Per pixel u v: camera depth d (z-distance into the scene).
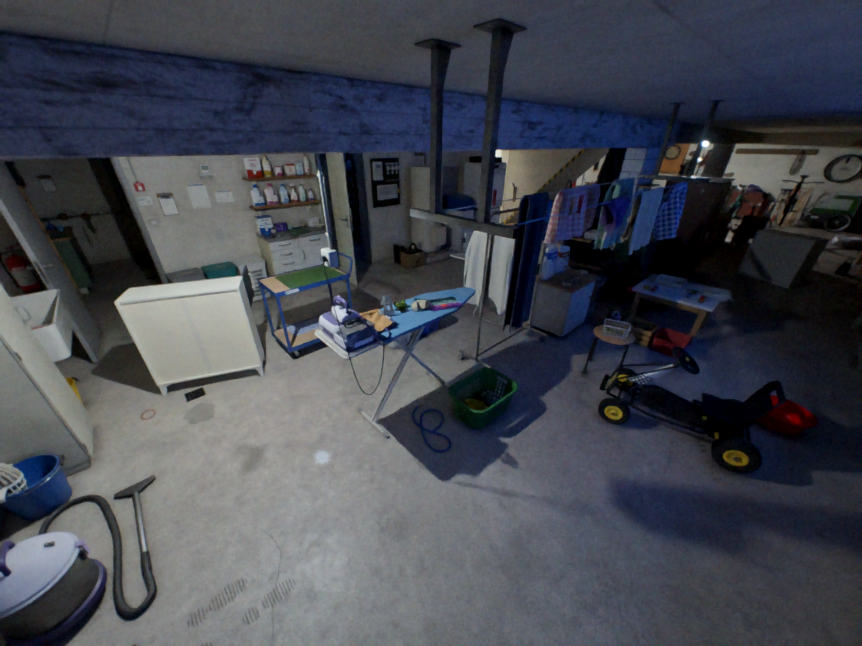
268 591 1.716
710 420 2.515
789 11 0.744
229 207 4.522
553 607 1.657
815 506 2.118
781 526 2.007
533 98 2.175
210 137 1.238
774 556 1.861
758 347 3.769
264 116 1.327
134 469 2.360
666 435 2.633
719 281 5.573
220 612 1.640
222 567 1.814
